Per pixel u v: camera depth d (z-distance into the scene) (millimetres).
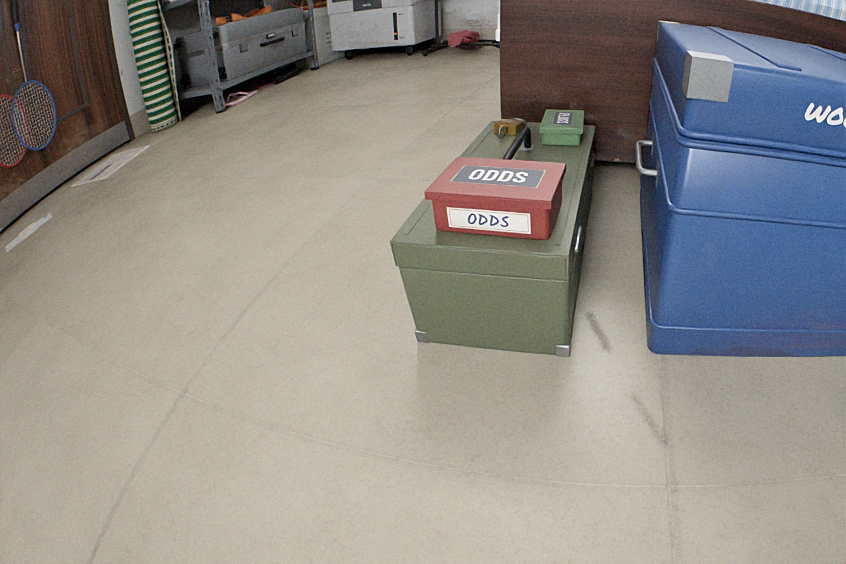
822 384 485
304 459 321
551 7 687
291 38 1638
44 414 188
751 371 498
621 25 709
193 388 339
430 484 336
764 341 499
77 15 560
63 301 344
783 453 403
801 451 405
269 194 739
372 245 631
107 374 294
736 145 363
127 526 173
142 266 481
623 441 406
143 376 320
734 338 494
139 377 316
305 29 1848
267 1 1737
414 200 764
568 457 384
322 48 1984
